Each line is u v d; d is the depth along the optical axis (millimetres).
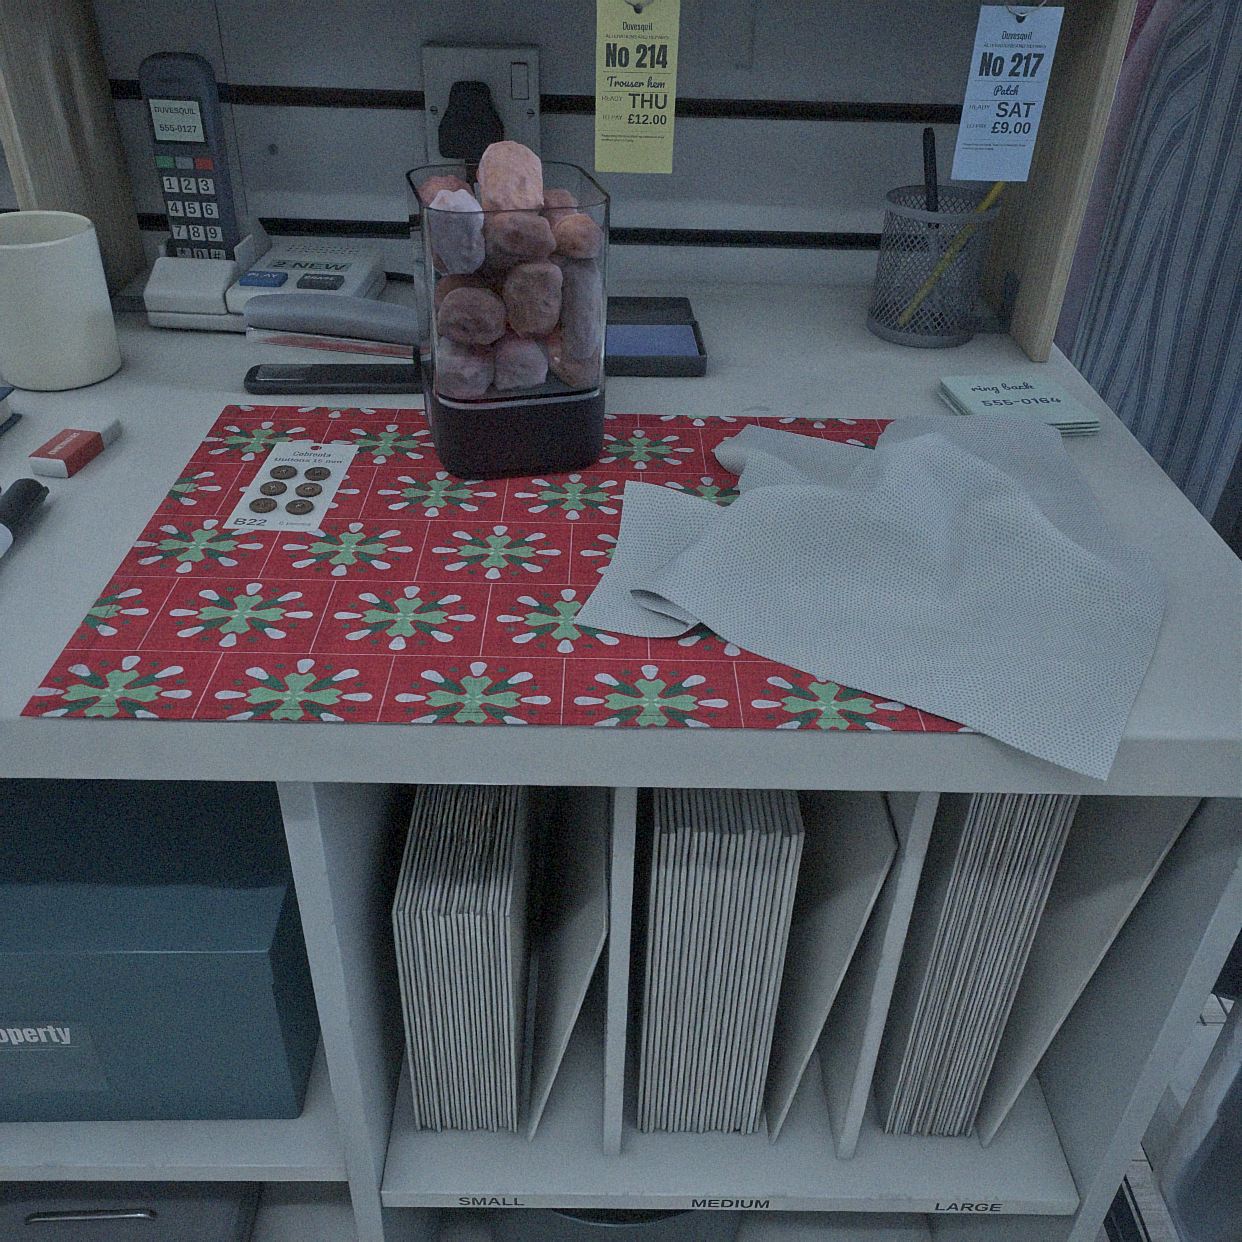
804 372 832
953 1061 768
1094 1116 762
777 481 639
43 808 776
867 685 523
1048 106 837
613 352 817
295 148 937
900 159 944
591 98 931
